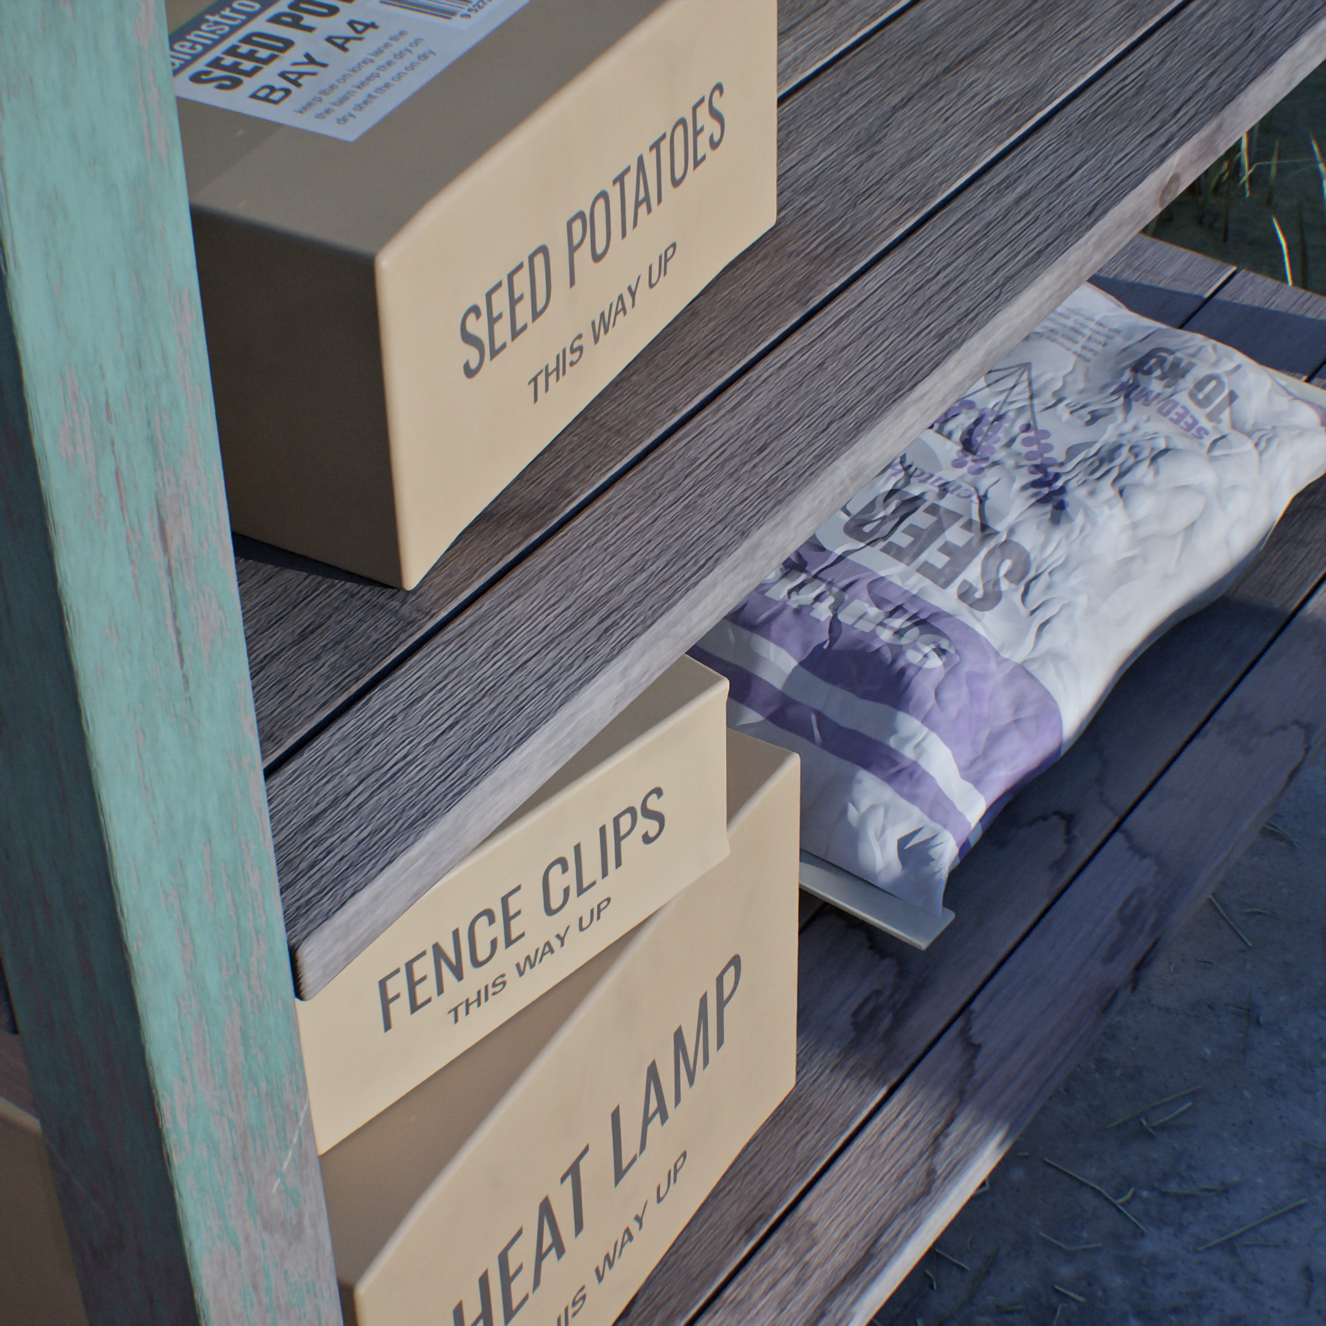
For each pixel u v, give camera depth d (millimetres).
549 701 950
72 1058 849
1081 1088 2020
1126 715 1704
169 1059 827
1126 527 1671
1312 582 1795
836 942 1570
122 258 690
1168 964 2108
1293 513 1848
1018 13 1303
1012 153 1208
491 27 1026
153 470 729
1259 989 2086
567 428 1065
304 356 949
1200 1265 1898
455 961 1180
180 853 796
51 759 764
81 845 778
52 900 804
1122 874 1603
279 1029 870
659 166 1059
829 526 1664
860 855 1547
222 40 1025
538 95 987
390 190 942
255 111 985
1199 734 1690
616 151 1027
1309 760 1689
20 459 697
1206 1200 1940
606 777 1202
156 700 763
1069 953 1559
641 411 1072
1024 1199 1946
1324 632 1757
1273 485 1752
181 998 821
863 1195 1436
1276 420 1783
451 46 1016
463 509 1011
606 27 1024
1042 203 1177
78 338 688
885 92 1249
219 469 752
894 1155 1455
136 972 801
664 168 1063
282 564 1008
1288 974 2097
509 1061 1211
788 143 1217
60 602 721
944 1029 1525
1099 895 1591
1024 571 1651
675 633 987
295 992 878
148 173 687
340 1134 1175
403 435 954
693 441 1057
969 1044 1511
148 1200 869
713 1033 1367
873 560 1640
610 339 1068
